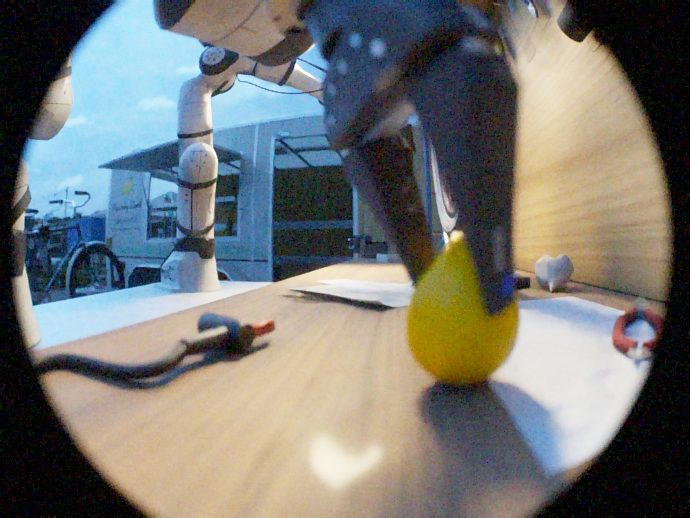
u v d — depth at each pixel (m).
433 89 0.084
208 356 0.175
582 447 0.057
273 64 0.258
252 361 0.175
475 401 0.116
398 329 0.252
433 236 2.540
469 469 0.070
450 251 0.130
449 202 0.667
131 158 2.434
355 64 0.111
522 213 0.733
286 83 0.857
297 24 0.134
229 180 5.451
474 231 0.097
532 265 0.667
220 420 0.102
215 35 0.179
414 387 0.140
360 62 0.107
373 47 0.092
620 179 0.286
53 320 0.296
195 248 0.733
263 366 0.168
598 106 0.305
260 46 0.217
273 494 0.063
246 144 3.141
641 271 0.241
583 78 0.323
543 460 0.061
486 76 0.071
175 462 0.068
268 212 3.089
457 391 0.129
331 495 0.064
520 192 0.738
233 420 0.104
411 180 0.162
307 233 5.173
